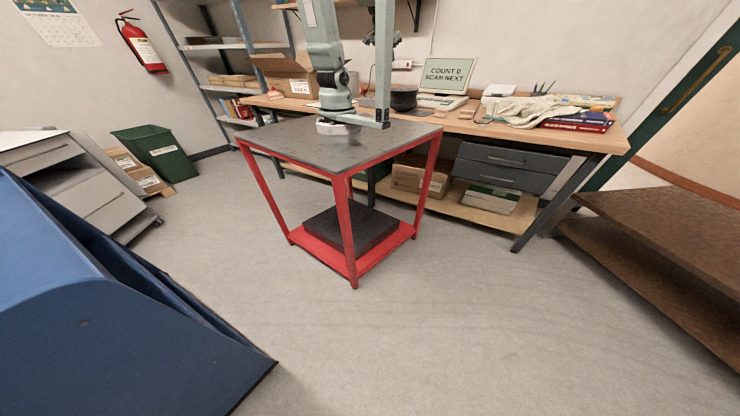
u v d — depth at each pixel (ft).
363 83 5.949
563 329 3.437
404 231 4.664
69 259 1.283
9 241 1.415
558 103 3.201
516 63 4.281
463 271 4.340
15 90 5.219
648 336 3.332
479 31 4.238
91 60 5.871
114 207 4.567
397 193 5.793
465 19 4.222
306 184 7.173
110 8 5.754
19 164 3.334
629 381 2.901
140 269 2.443
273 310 3.780
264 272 4.418
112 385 1.252
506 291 3.976
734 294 2.543
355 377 2.997
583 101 3.492
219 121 8.642
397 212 5.892
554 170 3.227
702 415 2.628
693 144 6.317
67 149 3.877
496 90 3.878
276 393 2.876
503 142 3.377
